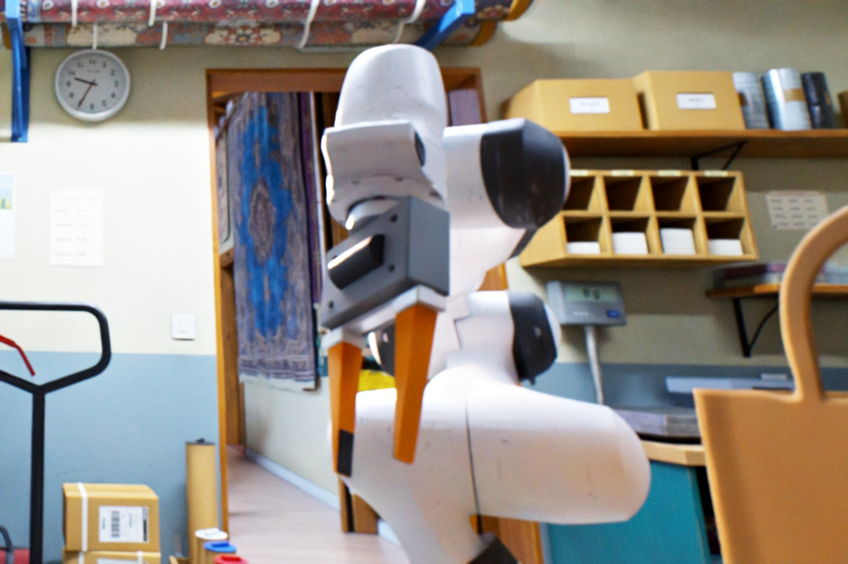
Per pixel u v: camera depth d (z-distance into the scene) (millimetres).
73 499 2198
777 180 2582
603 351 2491
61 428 2556
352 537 4435
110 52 2822
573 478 587
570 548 2255
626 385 2461
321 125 5180
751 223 2325
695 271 2531
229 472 6890
